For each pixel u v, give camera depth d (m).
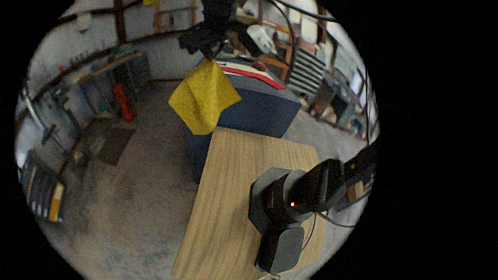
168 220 0.756
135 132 1.419
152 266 0.431
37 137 0.400
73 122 0.959
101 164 1.074
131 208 0.794
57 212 0.348
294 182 0.168
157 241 0.617
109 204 0.778
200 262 0.133
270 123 0.351
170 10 1.074
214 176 0.276
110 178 0.971
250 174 0.273
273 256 0.092
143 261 0.452
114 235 0.572
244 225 0.188
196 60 2.073
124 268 0.335
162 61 2.161
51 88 0.544
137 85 1.894
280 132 0.370
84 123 1.425
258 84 0.316
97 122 1.624
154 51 1.967
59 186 0.535
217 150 0.328
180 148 1.246
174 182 0.993
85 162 0.932
